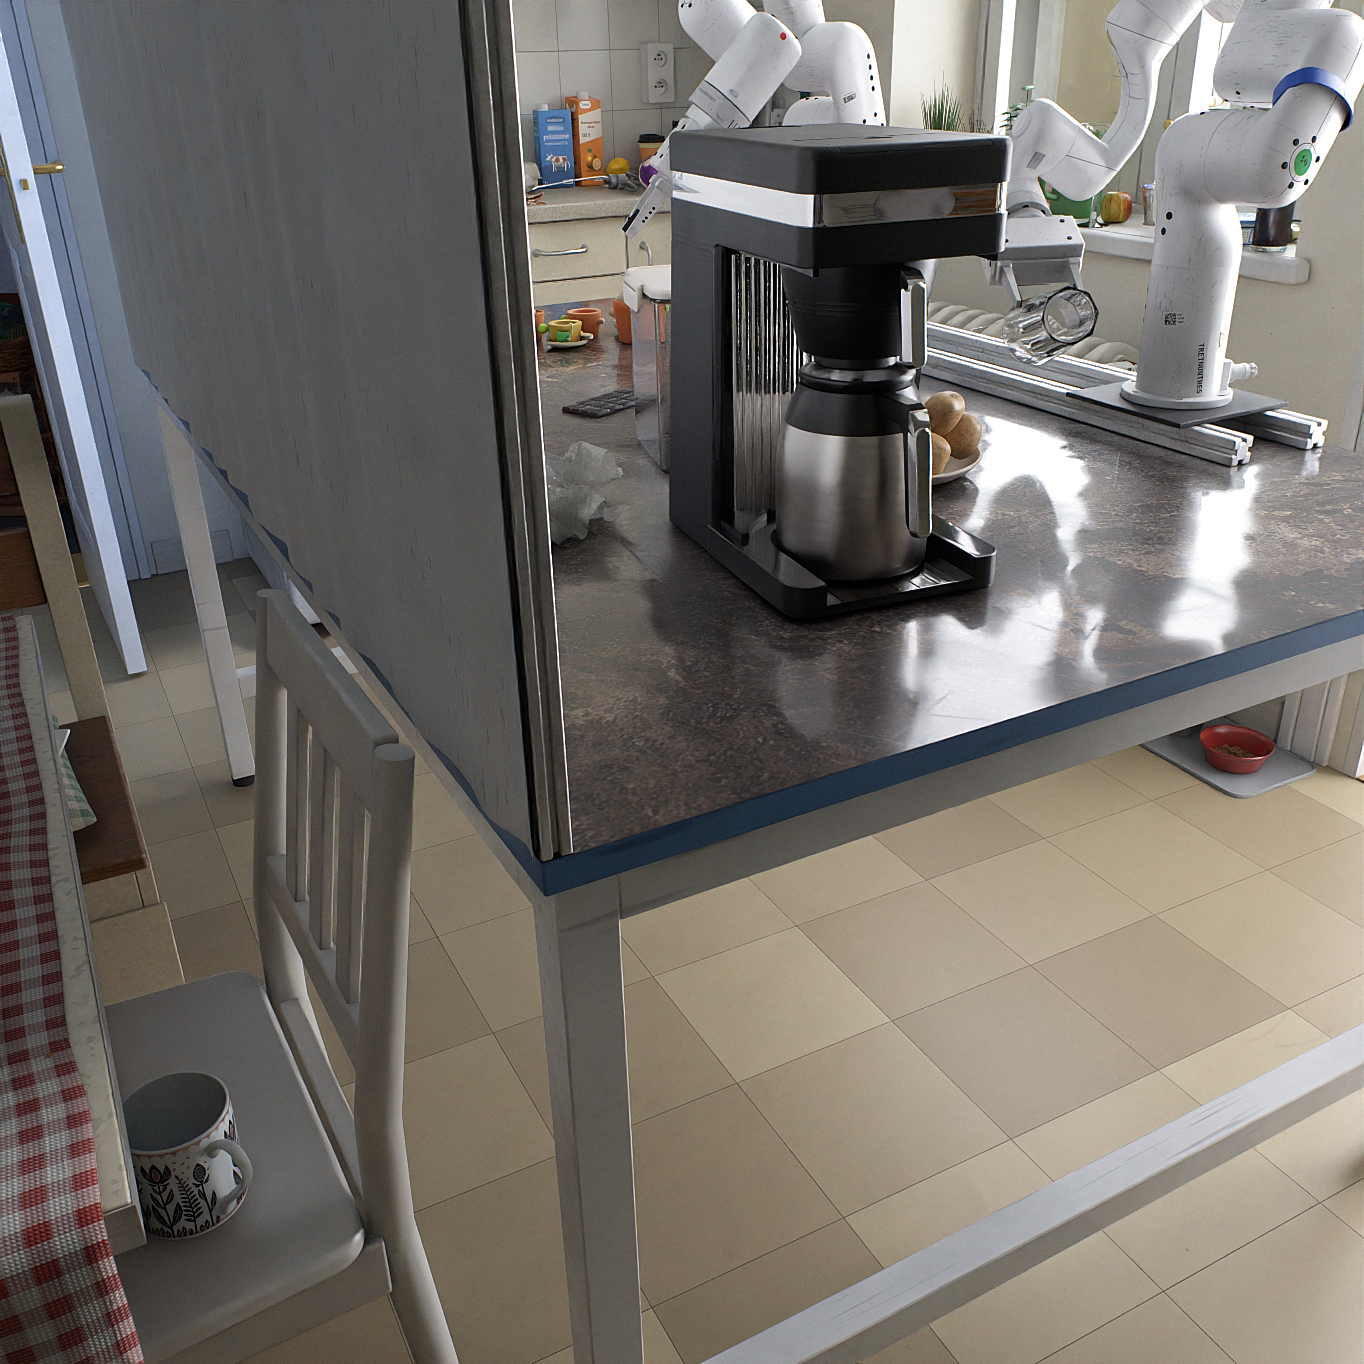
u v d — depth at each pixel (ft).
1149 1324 4.501
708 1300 4.628
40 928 2.552
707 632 3.418
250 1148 3.330
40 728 3.332
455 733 2.747
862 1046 5.782
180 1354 2.955
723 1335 4.501
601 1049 2.772
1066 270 5.032
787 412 3.555
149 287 5.421
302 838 3.474
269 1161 3.289
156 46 4.012
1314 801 7.538
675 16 11.550
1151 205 8.618
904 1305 3.764
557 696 2.334
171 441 6.997
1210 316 4.780
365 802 2.816
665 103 11.813
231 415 4.477
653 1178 5.133
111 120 5.378
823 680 3.144
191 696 9.122
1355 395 7.097
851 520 3.481
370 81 2.227
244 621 10.318
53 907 2.615
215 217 3.782
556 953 2.633
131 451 10.850
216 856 7.281
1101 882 6.863
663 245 10.811
